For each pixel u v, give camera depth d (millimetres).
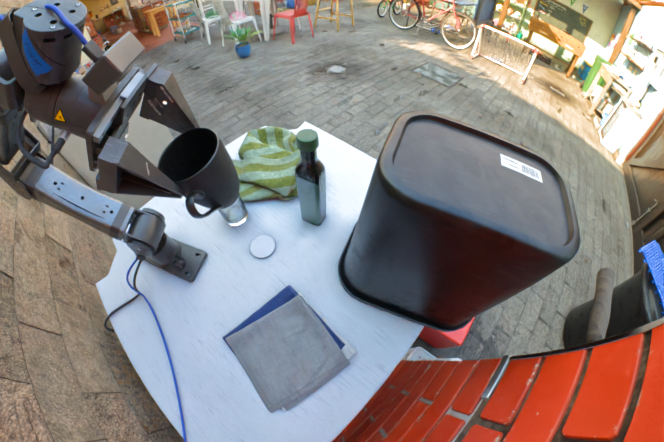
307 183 417
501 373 236
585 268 1184
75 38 106
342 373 370
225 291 451
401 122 268
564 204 209
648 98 1230
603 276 196
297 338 393
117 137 194
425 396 370
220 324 414
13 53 69
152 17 3986
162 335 389
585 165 1796
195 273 461
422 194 208
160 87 211
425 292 323
